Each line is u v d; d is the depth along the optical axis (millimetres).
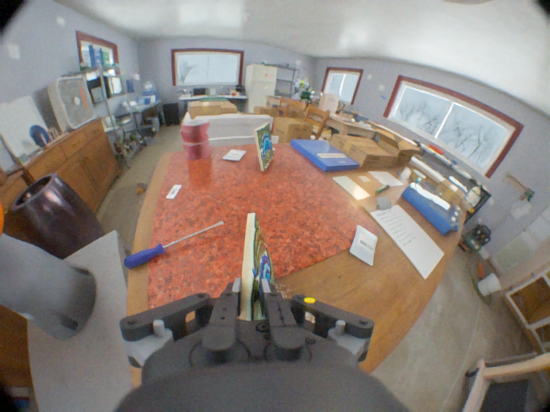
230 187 469
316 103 2011
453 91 1370
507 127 823
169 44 2186
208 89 3543
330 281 296
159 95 3003
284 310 73
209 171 520
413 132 2350
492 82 688
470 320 736
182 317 65
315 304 89
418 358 600
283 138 1561
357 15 1031
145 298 202
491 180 1246
